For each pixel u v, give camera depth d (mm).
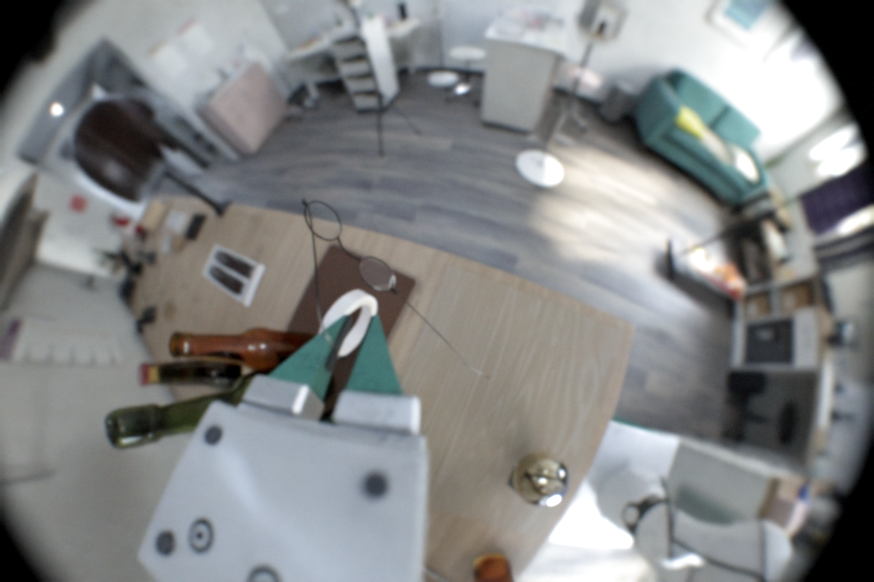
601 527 305
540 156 1322
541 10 724
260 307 377
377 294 339
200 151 1940
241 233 434
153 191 2924
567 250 1183
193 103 1115
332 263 363
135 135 154
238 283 400
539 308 300
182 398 377
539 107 1110
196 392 371
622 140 1280
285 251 393
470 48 1149
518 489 204
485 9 949
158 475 185
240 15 828
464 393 293
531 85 975
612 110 1207
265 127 1850
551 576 731
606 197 1206
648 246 1087
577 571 701
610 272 1110
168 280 480
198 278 440
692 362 872
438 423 290
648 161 1201
